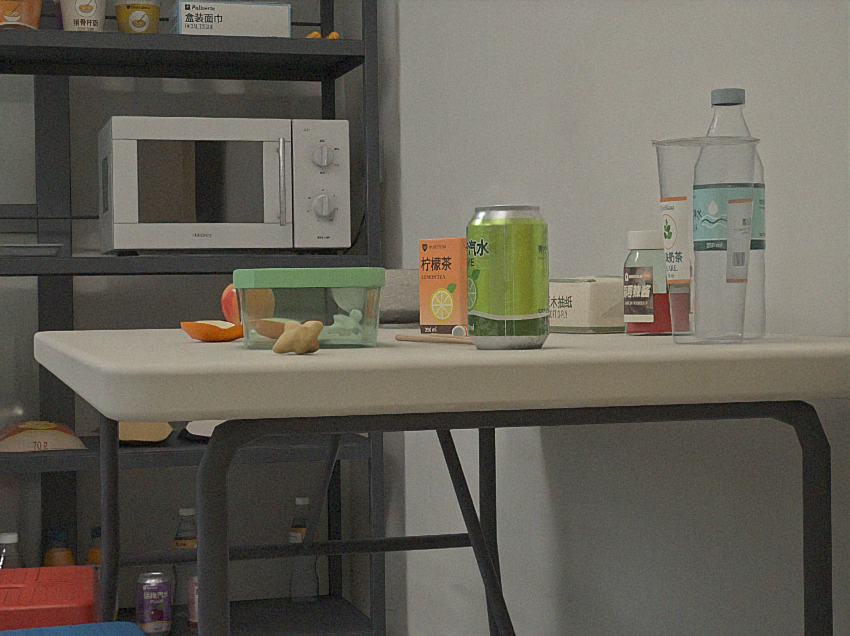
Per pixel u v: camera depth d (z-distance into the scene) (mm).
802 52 1655
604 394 1208
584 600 2264
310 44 3104
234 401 1133
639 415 1356
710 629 1882
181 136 3067
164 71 3420
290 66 3460
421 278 1826
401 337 1577
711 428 1870
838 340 1420
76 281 3465
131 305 3497
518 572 2532
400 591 3223
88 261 2997
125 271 3015
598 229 2190
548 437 2391
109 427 2144
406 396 1167
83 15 3093
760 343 1370
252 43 3074
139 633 1593
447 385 1175
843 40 1578
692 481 1921
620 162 2113
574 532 2296
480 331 1300
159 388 1120
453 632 2877
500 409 1193
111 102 3481
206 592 1260
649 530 2044
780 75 1699
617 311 1728
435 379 1172
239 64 3420
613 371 1209
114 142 3034
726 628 1843
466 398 1179
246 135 3101
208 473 1259
